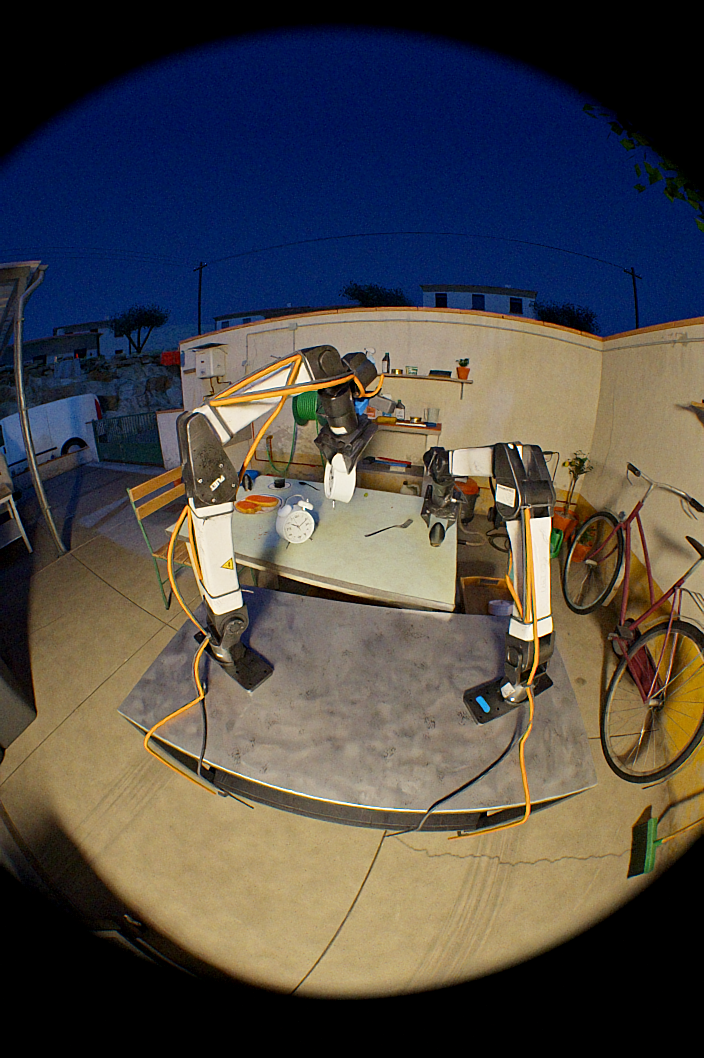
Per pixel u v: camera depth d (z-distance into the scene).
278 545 0.887
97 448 5.200
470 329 2.115
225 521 0.406
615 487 1.604
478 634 0.570
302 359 0.382
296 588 1.803
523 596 0.366
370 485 3.127
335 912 0.260
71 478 4.257
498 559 2.045
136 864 0.272
